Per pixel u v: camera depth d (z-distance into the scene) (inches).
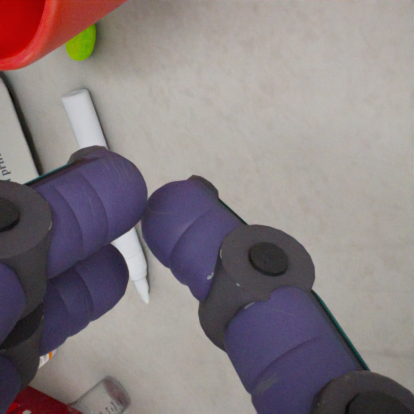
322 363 2.44
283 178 10.26
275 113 9.68
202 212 2.97
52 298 2.80
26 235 2.23
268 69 9.34
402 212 9.06
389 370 10.92
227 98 10.19
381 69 8.15
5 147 14.27
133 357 17.50
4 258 2.14
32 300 2.42
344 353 2.52
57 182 2.48
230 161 10.89
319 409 2.28
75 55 11.59
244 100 9.97
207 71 10.18
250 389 2.65
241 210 11.36
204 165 11.40
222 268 2.73
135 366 17.71
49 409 23.11
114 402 20.08
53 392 23.55
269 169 10.37
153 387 17.61
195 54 10.17
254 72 9.55
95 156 2.69
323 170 9.62
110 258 3.05
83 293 2.90
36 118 14.46
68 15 6.18
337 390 2.35
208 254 2.86
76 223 2.44
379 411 2.31
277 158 10.13
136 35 10.86
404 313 10.02
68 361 20.96
